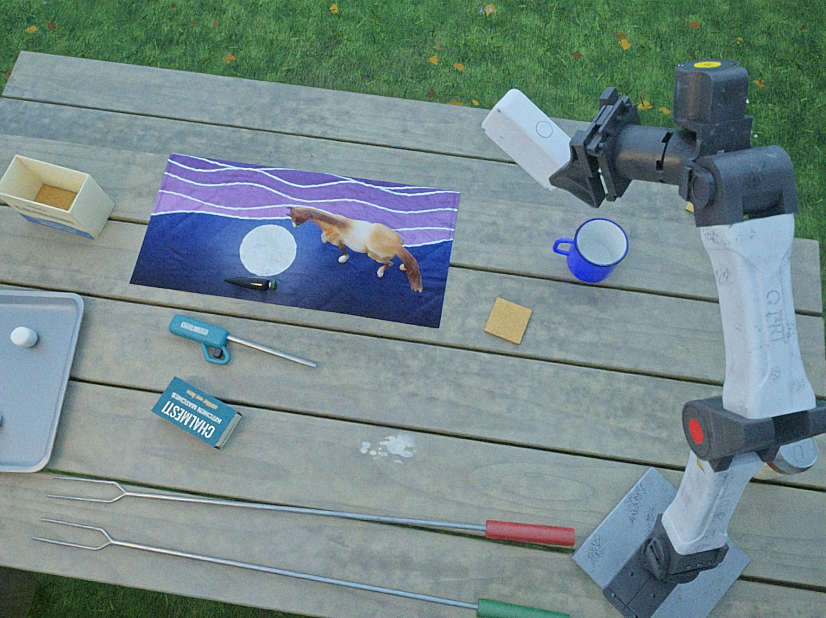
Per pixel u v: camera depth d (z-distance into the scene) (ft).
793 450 3.045
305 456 3.404
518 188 5.104
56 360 3.558
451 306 3.688
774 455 2.259
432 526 3.295
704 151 2.044
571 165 2.481
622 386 3.540
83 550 3.244
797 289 3.736
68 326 3.624
